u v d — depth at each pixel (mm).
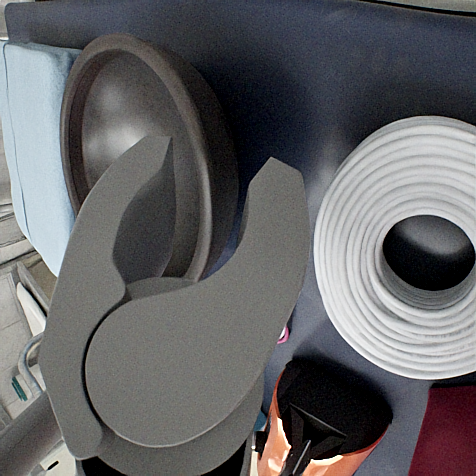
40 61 332
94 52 240
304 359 344
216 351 88
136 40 205
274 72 250
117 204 108
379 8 184
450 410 213
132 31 329
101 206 107
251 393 95
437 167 152
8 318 1002
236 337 90
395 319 201
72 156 344
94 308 89
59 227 459
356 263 205
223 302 95
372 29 189
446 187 152
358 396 297
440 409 220
